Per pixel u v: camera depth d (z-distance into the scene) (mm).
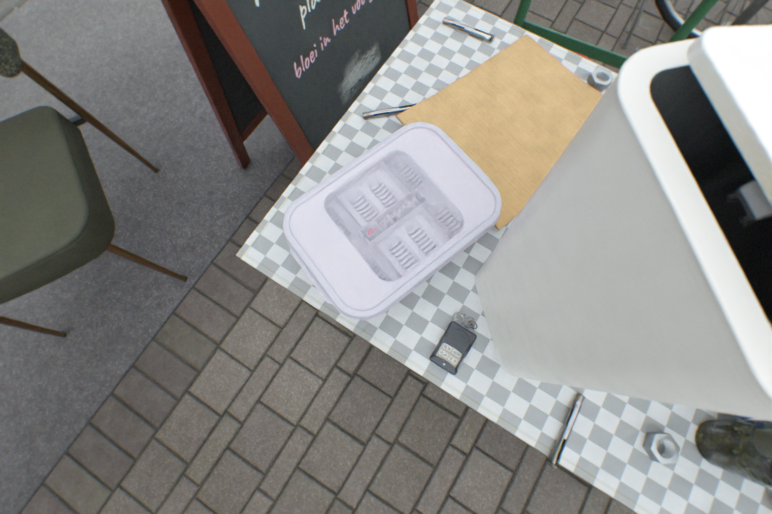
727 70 144
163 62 1665
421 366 472
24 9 1759
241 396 1264
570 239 243
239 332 1325
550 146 560
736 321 142
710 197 370
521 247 323
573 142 223
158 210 1457
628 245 190
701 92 207
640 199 175
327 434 1232
